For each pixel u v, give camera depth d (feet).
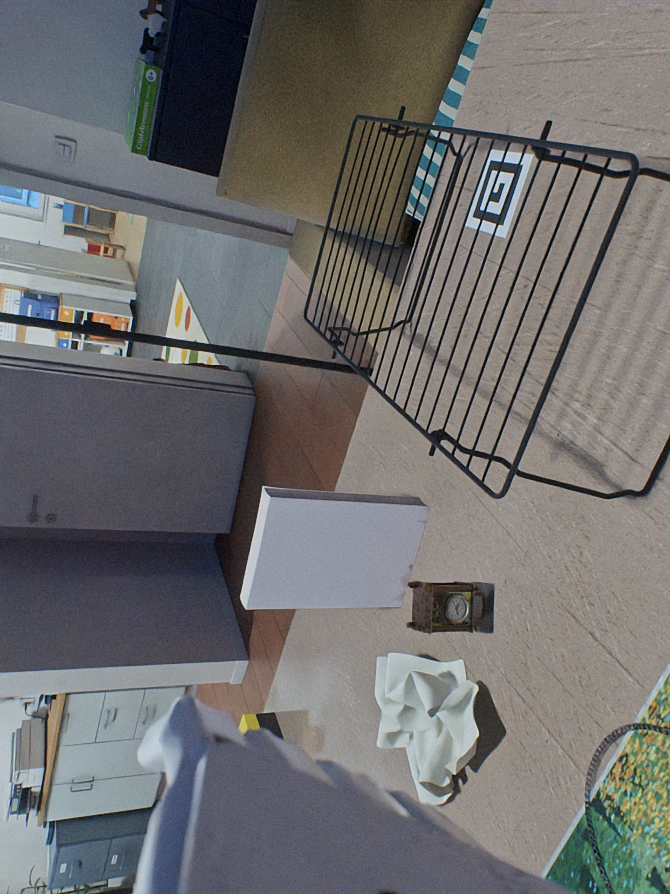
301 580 2.410
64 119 9.432
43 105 8.742
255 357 5.640
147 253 24.736
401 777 2.519
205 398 11.959
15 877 17.245
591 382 1.871
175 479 12.215
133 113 8.452
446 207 2.586
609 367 1.819
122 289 25.950
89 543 12.906
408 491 2.655
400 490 2.708
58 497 11.531
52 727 13.434
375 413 2.950
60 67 8.601
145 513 12.201
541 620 1.957
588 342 1.894
